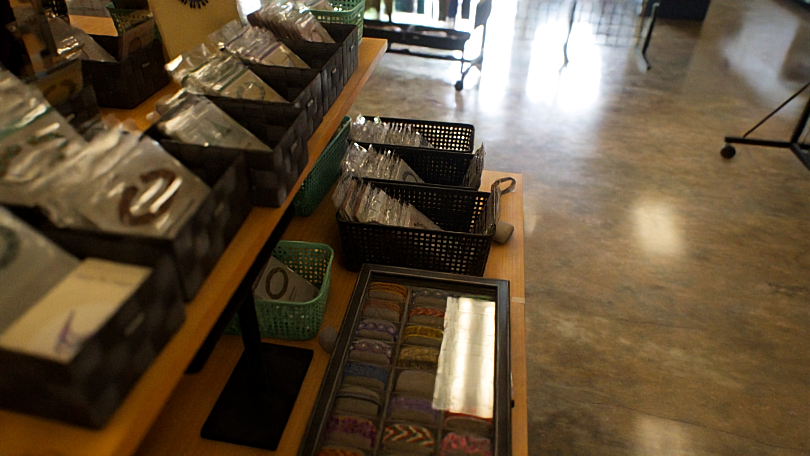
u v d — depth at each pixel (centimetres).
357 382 91.4
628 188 258.7
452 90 355.2
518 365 104.8
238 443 89.3
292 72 100.5
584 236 226.0
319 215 144.8
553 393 160.9
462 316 105.4
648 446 147.4
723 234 229.7
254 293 106.1
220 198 68.1
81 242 57.7
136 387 53.7
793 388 164.6
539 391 161.4
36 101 75.8
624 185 260.9
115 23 128.4
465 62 344.0
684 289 200.4
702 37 469.8
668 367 170.1
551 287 199.4
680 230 231.3
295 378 99.0
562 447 146.5
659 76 386.8
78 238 57.7
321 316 110.5
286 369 100.6
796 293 200.1
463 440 81.9
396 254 120.6
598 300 194.4
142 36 107.4
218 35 112.6
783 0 594.8
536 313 188.2
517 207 150.4
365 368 92.8
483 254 128.6
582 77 381.2
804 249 222.4
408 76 374.3
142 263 57.8
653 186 260.8
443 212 131.7
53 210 60.3
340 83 115.1
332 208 147.7
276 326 111.0
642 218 238.1
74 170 64.3
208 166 76.1
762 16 534.8
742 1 585.9
